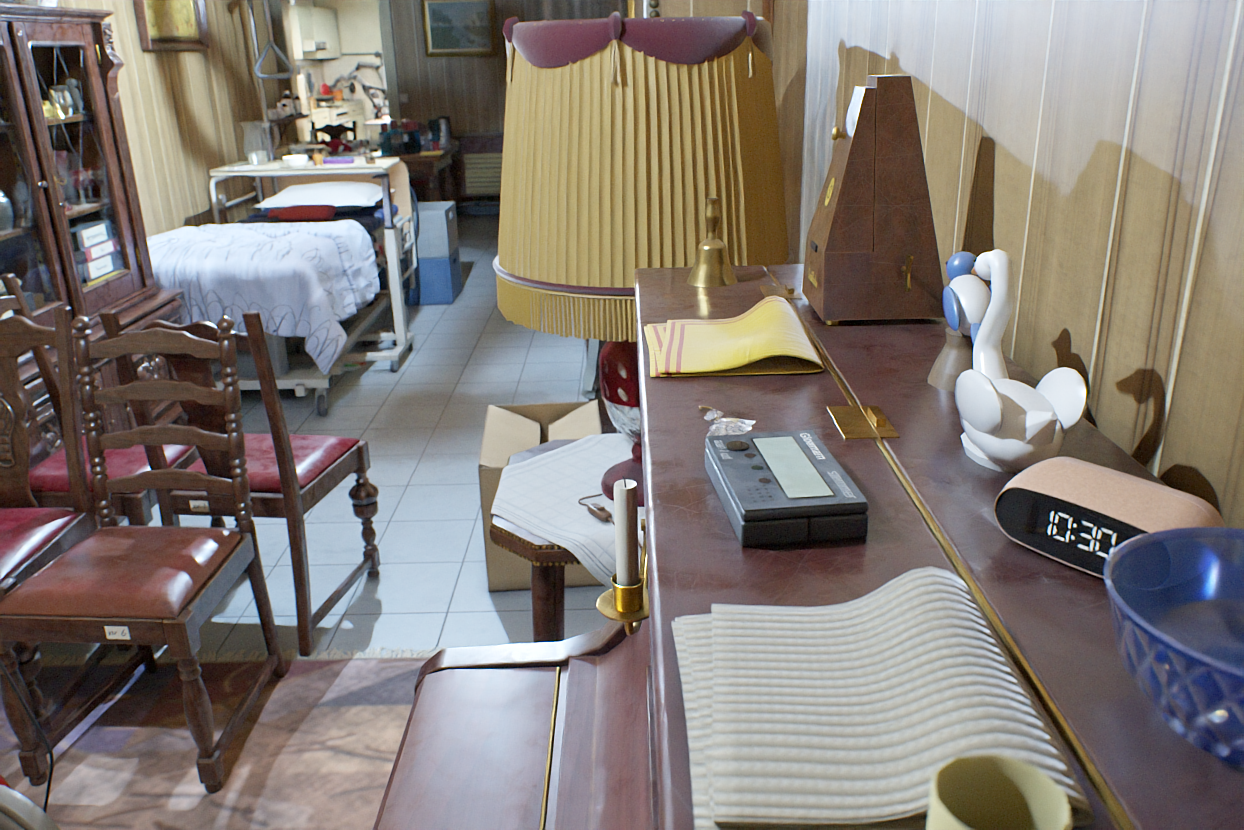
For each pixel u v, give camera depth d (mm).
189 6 5078
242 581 3106
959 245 1009
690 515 553
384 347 5516
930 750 347
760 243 1595
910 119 877
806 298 1011
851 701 382
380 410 4552
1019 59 845
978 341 640
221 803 2178
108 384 3488
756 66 1549
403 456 4031
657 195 1498
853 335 881
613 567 1705
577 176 1513
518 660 1300
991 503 558
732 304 995
